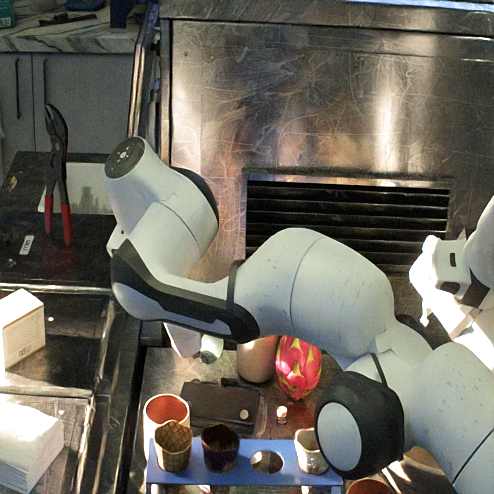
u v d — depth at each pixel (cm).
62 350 194.4
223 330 134.2
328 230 196.7
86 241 228.9
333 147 192.1
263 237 196.8
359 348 124.1
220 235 198.4
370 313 122.8
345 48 185.7
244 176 192.2
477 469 112.3
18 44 346.6
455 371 115.5
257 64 186.6
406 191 194.9
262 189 193.5
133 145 146.9
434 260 160.8
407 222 196.2
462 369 115.6
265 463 175.8
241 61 186.4
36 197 253.0
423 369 117.8
